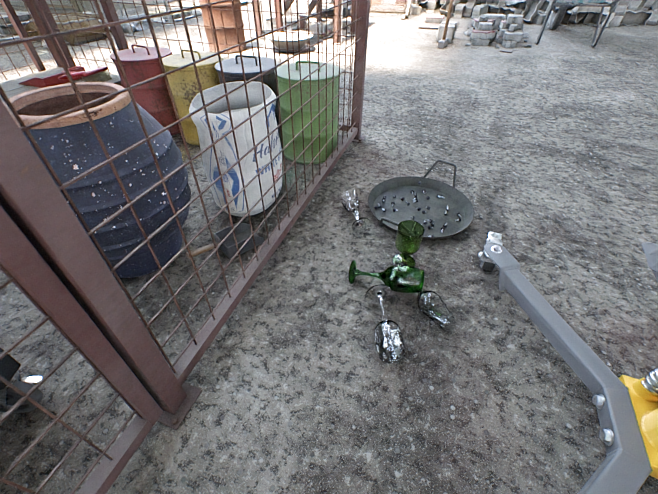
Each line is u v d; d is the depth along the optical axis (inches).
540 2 165.83
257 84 48.47
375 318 36.45
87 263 17.79
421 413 29.01
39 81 67.80
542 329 32.25
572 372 31.79
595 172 59.70
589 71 106.92
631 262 42.78
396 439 27.49
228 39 124.05
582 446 27.16
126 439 25.07
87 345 19.31
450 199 53.31
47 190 15.13
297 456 26.59
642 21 163.34
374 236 46.69
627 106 83.68
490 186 56.33
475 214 50.46
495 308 37.38
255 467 26.04
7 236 14.37
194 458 26.51
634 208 51.51
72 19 139.34
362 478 25.48
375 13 195.21
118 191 31.30
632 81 98.58
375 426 28.23
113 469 23.72
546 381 31.13
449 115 79.96
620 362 32.58
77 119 28.81
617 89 93.45
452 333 34.99
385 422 28.47
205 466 26.10
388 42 141.00
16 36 140.78
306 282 40.37
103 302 19.31
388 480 25.39
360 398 29.99
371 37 148.84
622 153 65.04
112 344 22.10
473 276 41.01
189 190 41.70
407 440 27.43
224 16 119.32
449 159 63.45
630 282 40.25
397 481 25.34
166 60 61.53
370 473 25.72
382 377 31.45
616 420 24.98
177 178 36.77
